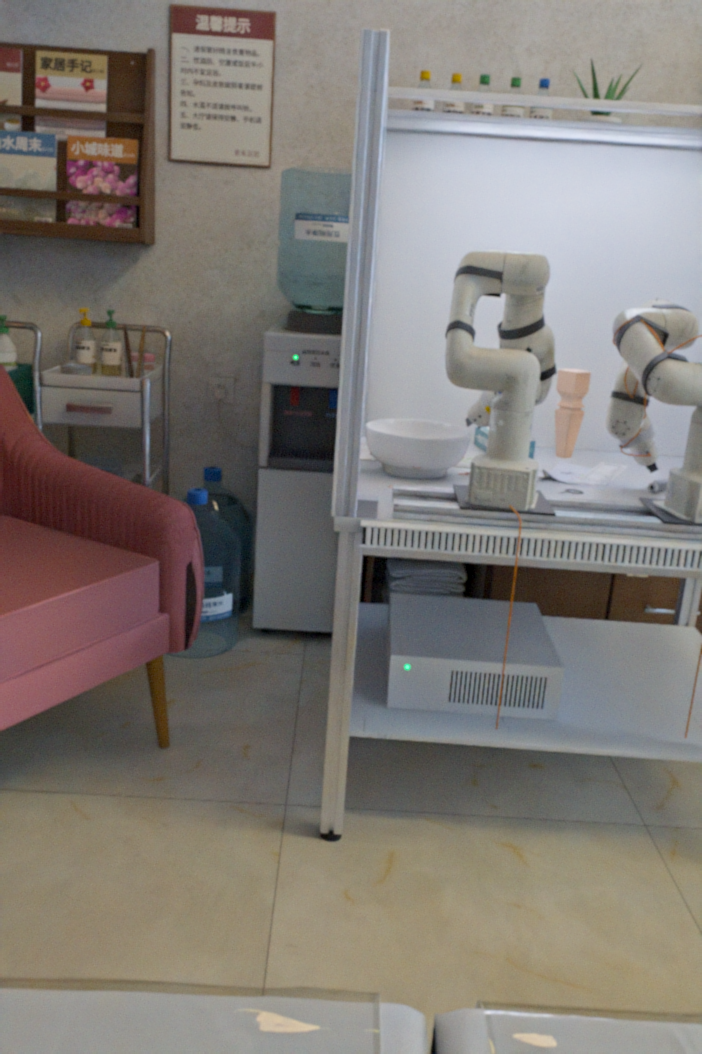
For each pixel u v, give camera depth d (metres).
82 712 2.377
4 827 1.897
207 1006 0.924
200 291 2.984
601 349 2.449
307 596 2.869
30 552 2.032
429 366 2.476
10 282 2.976
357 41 2.784
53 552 2.043
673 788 2.209
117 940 1.611
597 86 2.658
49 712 2.367
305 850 1.886
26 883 1.738
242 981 1.539
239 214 2.919
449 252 2.394
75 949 1.585
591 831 2.016
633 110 2.070
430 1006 1.514
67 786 2.052
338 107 2.834
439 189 2.353
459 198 2.358
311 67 2.804
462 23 2.771
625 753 1.890
